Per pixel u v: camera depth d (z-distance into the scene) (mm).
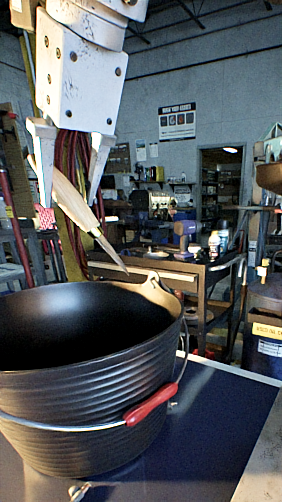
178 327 400
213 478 413
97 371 302
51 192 322
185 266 1339
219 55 4979
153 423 435
